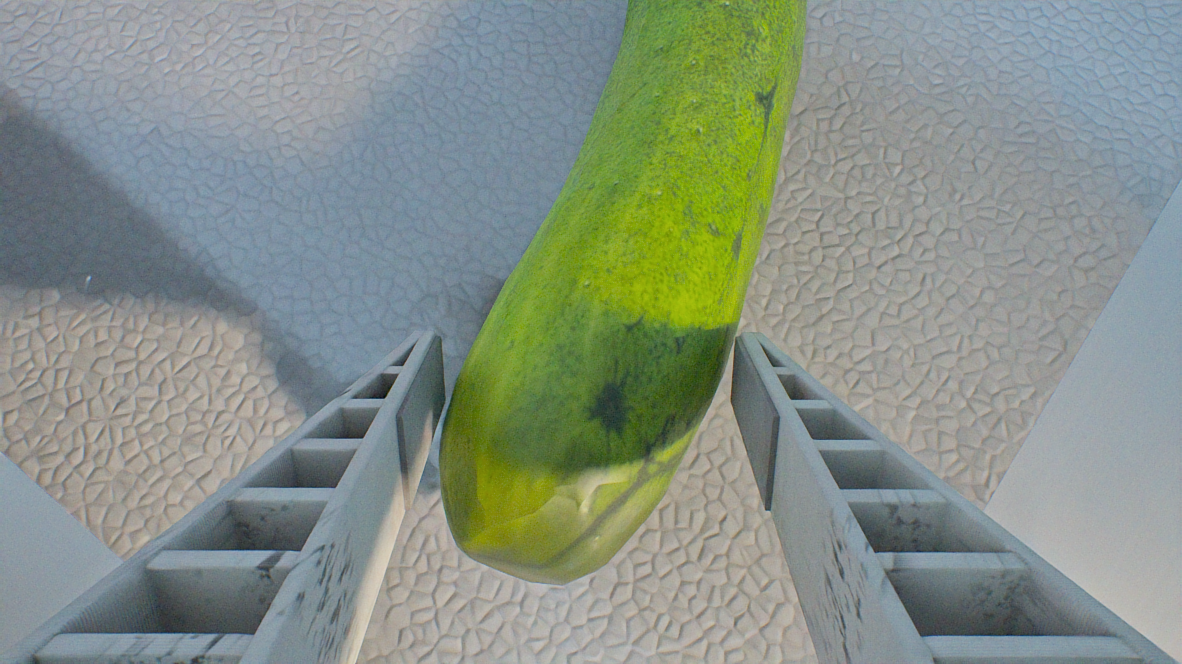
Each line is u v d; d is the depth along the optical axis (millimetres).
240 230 193
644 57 168
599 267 142
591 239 146
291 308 188
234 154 199
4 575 174
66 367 183
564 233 151
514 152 200
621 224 146
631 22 180
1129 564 176
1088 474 182
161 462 177
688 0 167
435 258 191
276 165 198
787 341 186
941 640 75
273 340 185
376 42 209
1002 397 182
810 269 191
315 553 87
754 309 188
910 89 206
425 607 168
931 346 186
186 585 87
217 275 190
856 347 186
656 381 138
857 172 199
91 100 203
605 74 207
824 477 103
